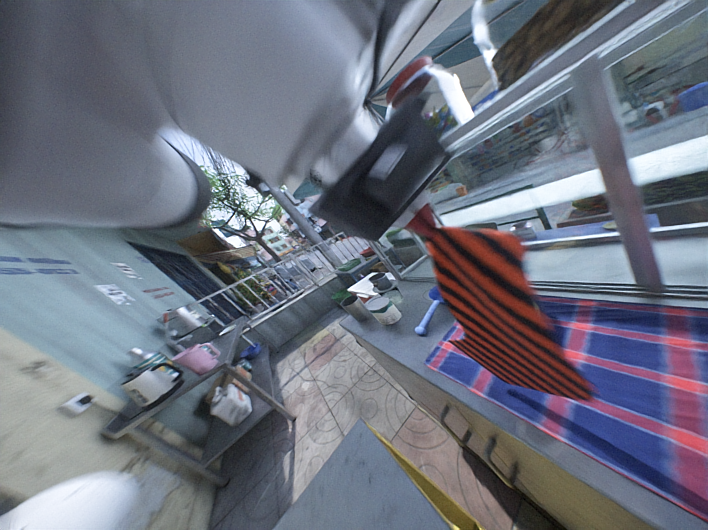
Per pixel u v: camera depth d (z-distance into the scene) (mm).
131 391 837
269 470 919
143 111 70
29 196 55
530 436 194
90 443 730
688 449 148
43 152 50
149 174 87
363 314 572
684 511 129
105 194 73
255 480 905
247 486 895
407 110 89
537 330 139
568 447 176
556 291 352
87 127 57
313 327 2293
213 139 75
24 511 132
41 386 750
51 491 145
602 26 168
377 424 894
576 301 314
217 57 52
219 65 53
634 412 177
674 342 211
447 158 107
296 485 808
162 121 76
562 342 264
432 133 98
